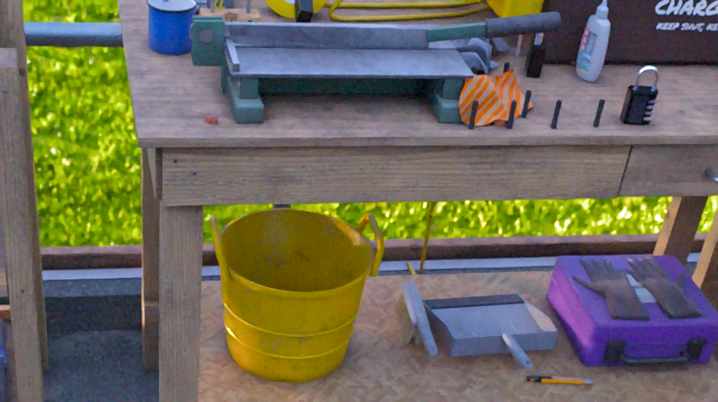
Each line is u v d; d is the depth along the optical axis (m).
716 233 2.733
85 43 2.356
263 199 1.853
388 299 2.586
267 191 1.845
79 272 2.682
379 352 2.424
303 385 2.314
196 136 1.747
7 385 2.390
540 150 1.890
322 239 2.402
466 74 1.834
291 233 2.408
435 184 1.895
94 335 2.683
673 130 1.915
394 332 2.487
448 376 2.379
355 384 2.331
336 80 1.899
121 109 9.262
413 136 1.813
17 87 1.794
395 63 1.843
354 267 2.362
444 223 8.347
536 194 1.944
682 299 2.466
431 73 1.824
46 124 8.956
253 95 1.794
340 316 2.232
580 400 2.354
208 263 2.766
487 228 8.298
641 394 2.388
